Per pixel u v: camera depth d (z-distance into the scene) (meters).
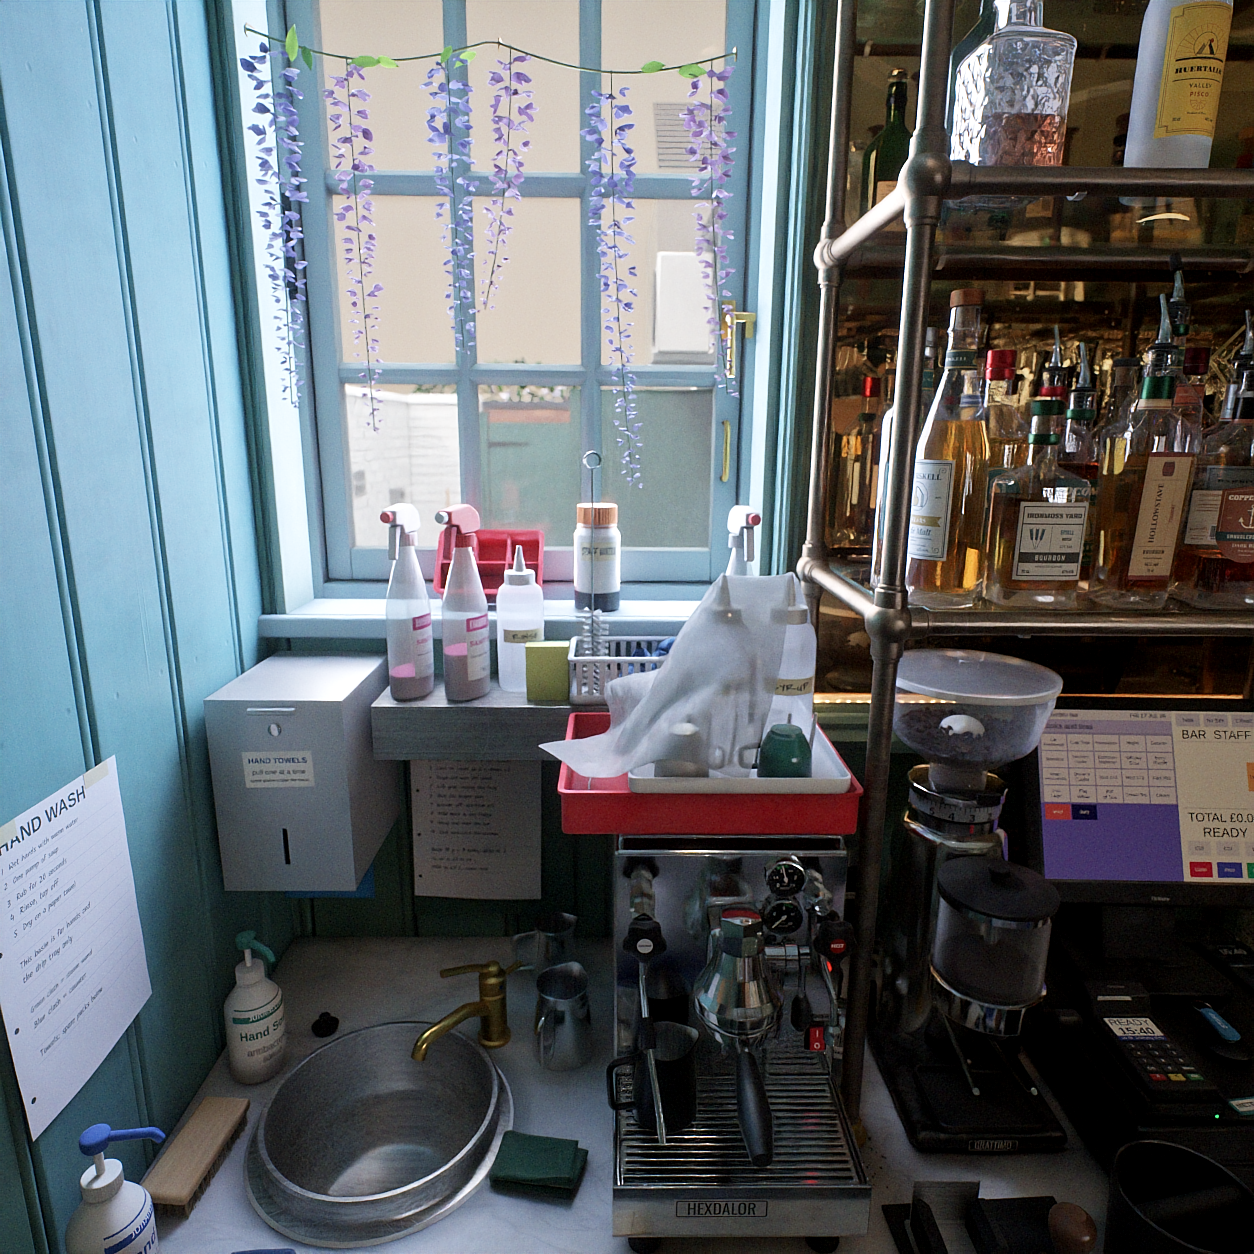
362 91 1.101
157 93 0.987
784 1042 0.968
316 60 1.246
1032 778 1.145
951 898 0.966
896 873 1.121
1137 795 1.137
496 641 1.313
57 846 0.813
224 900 1.166
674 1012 0.957
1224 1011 1.093
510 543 1.389
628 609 1.347
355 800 1.130
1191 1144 0.913
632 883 0.918
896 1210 0.925
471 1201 0.937
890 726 0.898
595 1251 0.881
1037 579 0.896
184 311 1.051
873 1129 1.039
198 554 1.089
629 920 0.929
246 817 1.107
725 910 0.856
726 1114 0.924
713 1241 0.893
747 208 1.316
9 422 0.749
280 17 1.219
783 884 0.912
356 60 1.080
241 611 1.214
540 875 1.380
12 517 0.753
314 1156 1.090
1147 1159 0.888
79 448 0.847
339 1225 0.900
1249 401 0.882
